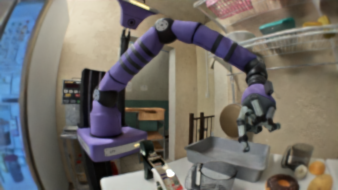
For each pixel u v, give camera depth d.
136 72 0.433
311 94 0.334
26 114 0.364
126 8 0.551
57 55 0.836
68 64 1.106
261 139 0.587
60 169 0.775
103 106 0.442
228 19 0.765
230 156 0.438
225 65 0.741
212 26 2.026
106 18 1.352
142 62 0.404
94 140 0.374
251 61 0.294
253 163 0.343
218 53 0.331
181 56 2.158
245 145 0.196
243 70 0.333
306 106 0.361
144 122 3.072
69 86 0.852
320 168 0.115
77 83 0.898
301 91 0.389
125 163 1.849
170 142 2.133
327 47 0.201
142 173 0.344
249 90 0.233
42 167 0.436
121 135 0.471
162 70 3.425
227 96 0.856
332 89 0.209
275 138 0.510
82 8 1.116
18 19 0.288
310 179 0.126
